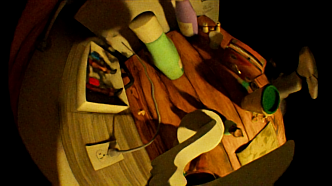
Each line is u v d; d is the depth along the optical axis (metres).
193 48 0.386
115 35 0.384
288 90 0.161
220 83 0.307
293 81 0.121
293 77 0.122
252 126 0.199
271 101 0.115
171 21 0.447
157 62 0.251
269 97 0.121
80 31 0.309
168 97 0.358
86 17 0.237
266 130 0.156
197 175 0.166
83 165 0.088
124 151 0.164
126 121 0.338
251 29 1.060
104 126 0.231
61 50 0.185
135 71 0.462
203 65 0.347
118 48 0.456
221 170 0.178
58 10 0.083
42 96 0.085
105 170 0.125
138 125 0.363
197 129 0.085
